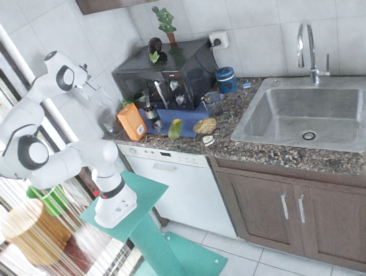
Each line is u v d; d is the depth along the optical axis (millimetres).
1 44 1392
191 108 1672
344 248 1494
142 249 1688
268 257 1906
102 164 1321
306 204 1397
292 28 1505
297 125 1617
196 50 1656
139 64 1757
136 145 1666
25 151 1006
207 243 2114
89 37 1682
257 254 1944
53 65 1293
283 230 1634
